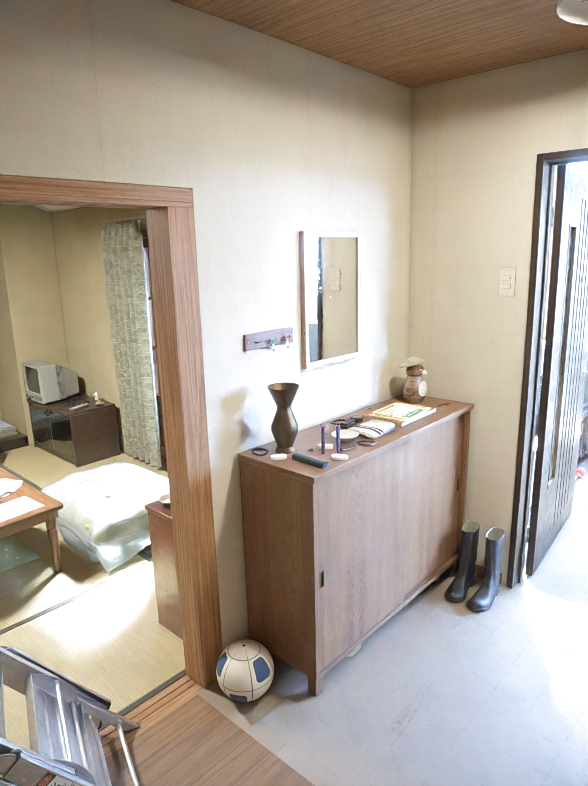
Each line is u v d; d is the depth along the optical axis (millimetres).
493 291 2628
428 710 2097
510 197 2490
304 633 2119
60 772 1467
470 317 2732
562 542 3283
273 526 2119
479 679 2243
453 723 2032
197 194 1875
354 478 2125
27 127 1448
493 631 2529
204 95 1836
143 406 4511
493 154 2502
